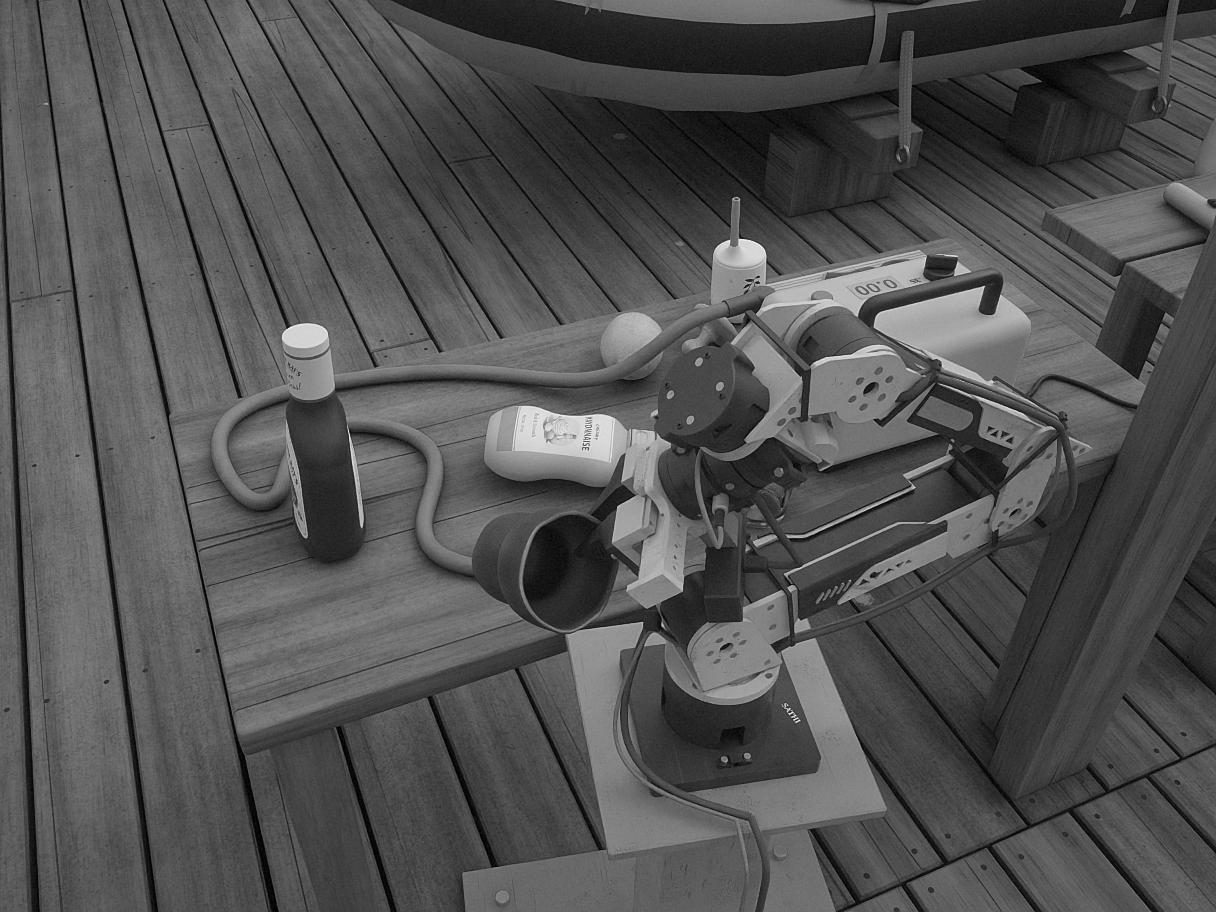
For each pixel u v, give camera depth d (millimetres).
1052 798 1613
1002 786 1617
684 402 701
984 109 3501
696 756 898
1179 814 1601
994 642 1835
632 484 821
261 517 1142
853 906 1497
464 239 2822
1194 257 1501
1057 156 3205
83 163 3112
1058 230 1585
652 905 1091
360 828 1558
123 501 2061
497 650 1015
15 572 1922
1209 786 1634
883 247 2828
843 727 940
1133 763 1660
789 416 698
